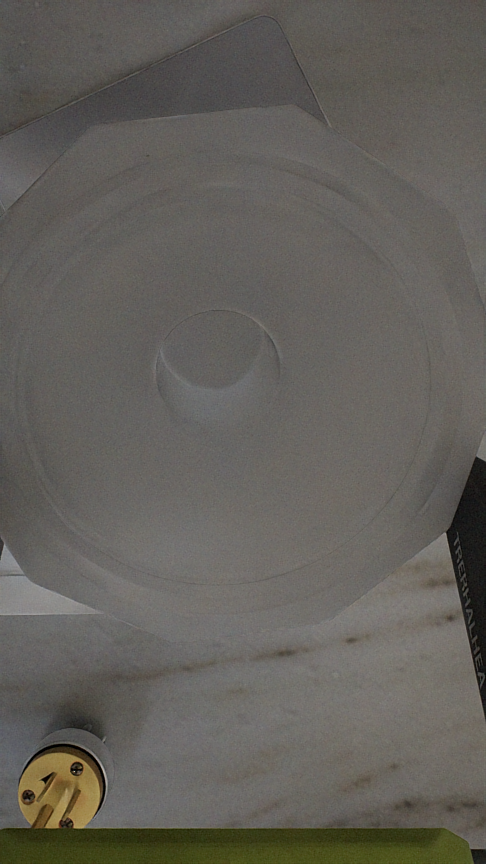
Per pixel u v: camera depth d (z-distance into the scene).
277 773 0.351
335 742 0.351
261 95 0.353
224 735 0.351
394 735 0.351
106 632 0.353
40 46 0.362
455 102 0.360
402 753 0.351
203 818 0.350
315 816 0.350
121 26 0.362
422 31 0.362
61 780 0.307
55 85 0.361
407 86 0.361
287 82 0.353
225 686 0.352
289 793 0.350
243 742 0.351
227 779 0.351
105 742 0.351
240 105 0.353
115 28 0.362
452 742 0.351
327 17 0.362
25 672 0.353
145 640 0.353
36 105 0.361
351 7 0.362
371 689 0.352
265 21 0.354
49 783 0.297
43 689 0.352
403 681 0.352
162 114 0.353
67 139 0.353
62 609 0.187
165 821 0.350
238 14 0.362
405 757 0.351
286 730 0.351
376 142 0.360
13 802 0.351
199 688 0.352
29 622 0.353
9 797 0.351
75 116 0.353
